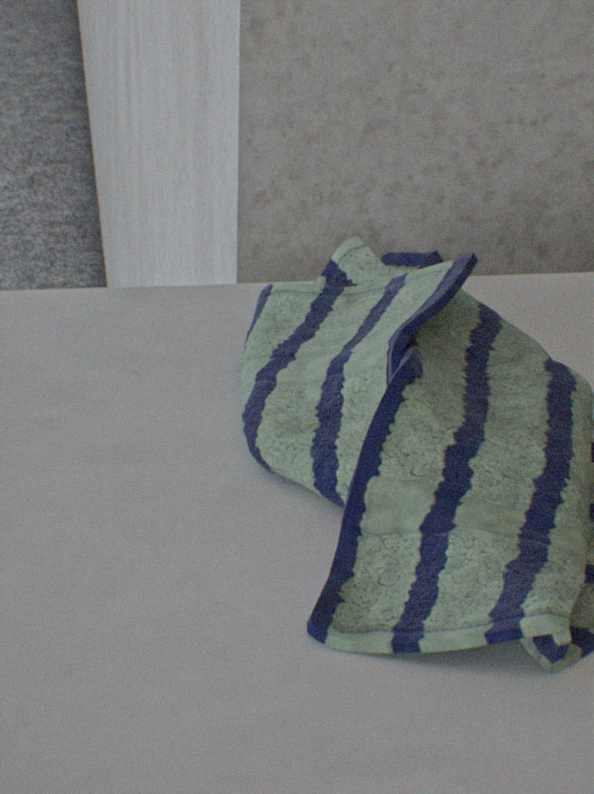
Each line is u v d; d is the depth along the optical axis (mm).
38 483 664
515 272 929
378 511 616
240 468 679
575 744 532
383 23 863
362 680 558
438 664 567
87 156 3705
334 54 866
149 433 703
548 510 618
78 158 3692
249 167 884
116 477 670
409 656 570
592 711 547
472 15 867
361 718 540
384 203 902
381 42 866
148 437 700
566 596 562
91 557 618
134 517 644
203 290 835
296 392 691
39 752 521
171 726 533
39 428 704
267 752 524
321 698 548
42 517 642
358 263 771
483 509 615
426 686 556
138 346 776
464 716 543
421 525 608
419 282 731
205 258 1088
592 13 875
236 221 898
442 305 697
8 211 3400
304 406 681
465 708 546
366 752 525
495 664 568
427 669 564
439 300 697
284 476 663
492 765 522
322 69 868
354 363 686
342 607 583
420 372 661
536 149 901
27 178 3571
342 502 641
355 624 576
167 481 668
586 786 515
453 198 906
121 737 528
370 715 541
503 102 888
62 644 570
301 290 764
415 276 738
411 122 886
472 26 869
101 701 544
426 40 869
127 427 707
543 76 885
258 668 562
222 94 948
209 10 1005
